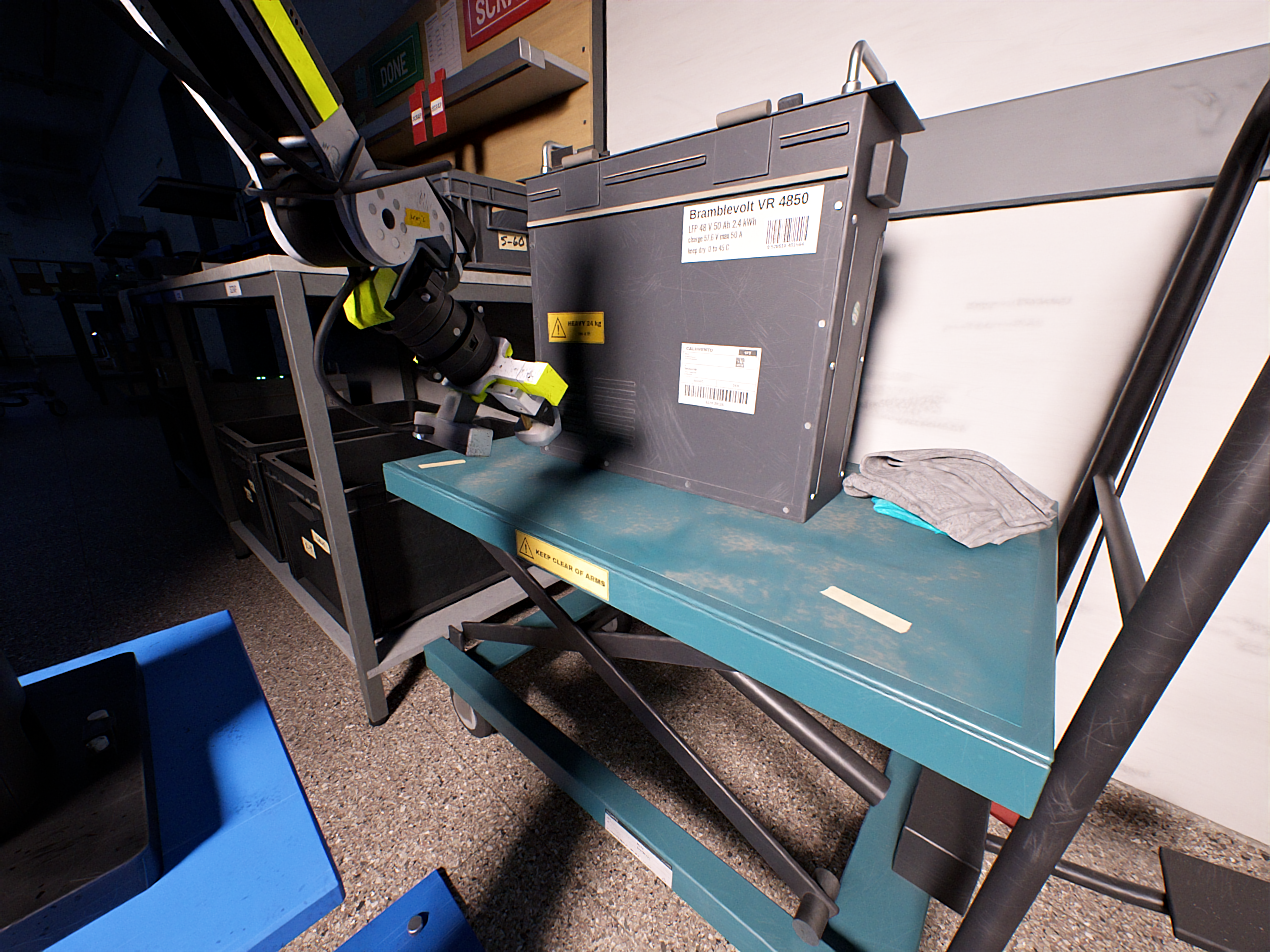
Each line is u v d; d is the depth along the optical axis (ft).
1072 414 2.151
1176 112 1.723
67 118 15.863
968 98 2.116
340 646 3.114
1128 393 1.641
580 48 3.092
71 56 15.381
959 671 1.011
